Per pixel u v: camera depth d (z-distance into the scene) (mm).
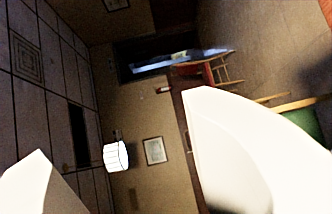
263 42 2113
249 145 55
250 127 61
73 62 4237
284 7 1655
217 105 79
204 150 86
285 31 1714
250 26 2313
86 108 4363
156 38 5393
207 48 4594
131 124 4876
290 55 1724
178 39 5654
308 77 1569
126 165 3070
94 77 5184
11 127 2239
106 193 4348
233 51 2978
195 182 4501
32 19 3115
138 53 6248
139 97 4977
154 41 5485
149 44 5577
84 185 3516
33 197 60
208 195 107
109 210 4292
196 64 3039
